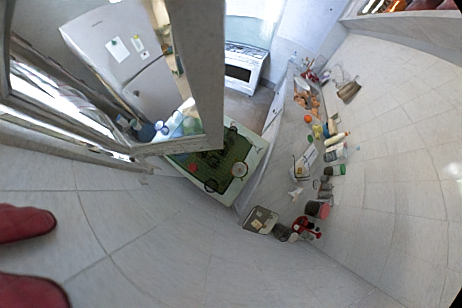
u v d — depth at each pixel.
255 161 0.701
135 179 0.296
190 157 0.714
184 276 0.069
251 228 0.392
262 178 0.516
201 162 0.704
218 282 0.074
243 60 1.042
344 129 0.395
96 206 0.072
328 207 0.282
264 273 0.107
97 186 0.106
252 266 0.134
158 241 0.121
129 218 0.122
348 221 0.160
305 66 0.803
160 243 0.119
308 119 0.554
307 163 0.475
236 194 0.643
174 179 0.713
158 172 0.627
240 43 1.073
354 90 0.241
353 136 0.297
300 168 0.469
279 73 1.385
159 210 0.237
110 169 0.200
